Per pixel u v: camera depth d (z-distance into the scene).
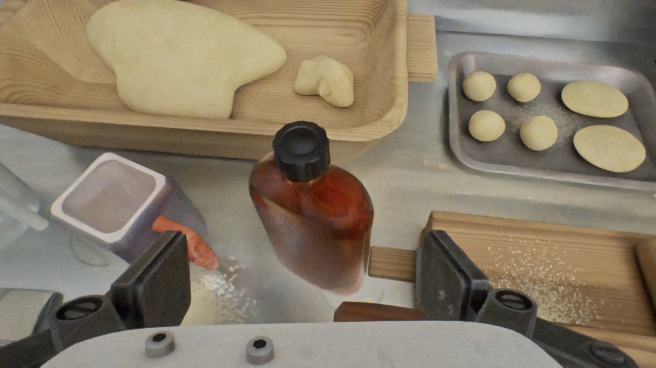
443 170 0.443
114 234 0.278
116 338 0.068
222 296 0.364
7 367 0.077
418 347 0.067
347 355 0.063
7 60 0.438
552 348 0.087
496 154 0.453
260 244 0.394
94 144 0.452
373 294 0.363
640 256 0.290
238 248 0.392
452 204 0.417
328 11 0.539
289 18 0.551
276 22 0.557
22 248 0.396
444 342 0.069
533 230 0.314
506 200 0.419
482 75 0.475
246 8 0.549
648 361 0.207
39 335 0.086
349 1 0.527
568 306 0.279
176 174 0.446
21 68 0.450
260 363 0.060
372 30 0.534
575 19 0.544
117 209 0.359
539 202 0.416
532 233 0.313
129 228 0.282
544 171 0.411
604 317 0.275
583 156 0.437
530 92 0.474
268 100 0.487
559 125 0.477
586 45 0.567
